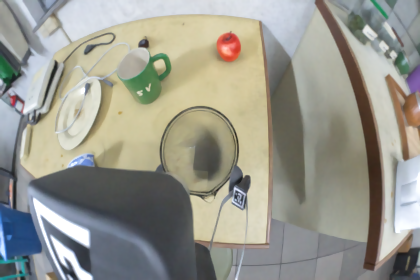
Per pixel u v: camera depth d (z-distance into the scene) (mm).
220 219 275
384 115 176
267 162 305
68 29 364
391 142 162
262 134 320
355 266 812
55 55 431
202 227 271
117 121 325
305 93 448
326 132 336
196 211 279
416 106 113
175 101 338
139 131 318
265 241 264
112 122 324
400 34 164
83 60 391
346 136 260
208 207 281
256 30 410
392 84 182
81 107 328
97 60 384
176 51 380
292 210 482
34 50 326
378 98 186
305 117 449
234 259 896
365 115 193
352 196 224
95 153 303
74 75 374
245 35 401
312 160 396
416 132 172
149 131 319
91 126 302
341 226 240
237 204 179
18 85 475
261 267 878
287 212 518
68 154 300
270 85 734
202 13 429
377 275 710
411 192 91
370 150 180
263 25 445
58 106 342
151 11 411
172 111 331
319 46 346
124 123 323
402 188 120
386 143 161
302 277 842
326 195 313
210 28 407
